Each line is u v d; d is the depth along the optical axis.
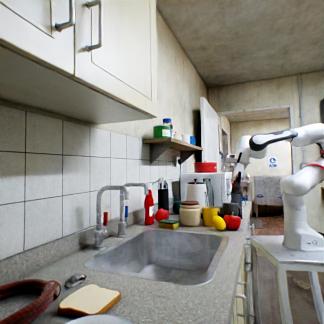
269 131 6.108
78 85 0.577
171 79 2.064
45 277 0.688
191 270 1.097
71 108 0.789
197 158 2.848
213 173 1.796
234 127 6.437
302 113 3.123
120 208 1.093
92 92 0.631
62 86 0.582
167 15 1.898
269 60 2.742
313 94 3.087
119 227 1.081
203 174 1.824
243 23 2.025
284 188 1.307
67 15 0.513
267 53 2.571
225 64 2.825
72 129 0.917
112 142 1.165
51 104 0.736
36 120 0.768
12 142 0.690
